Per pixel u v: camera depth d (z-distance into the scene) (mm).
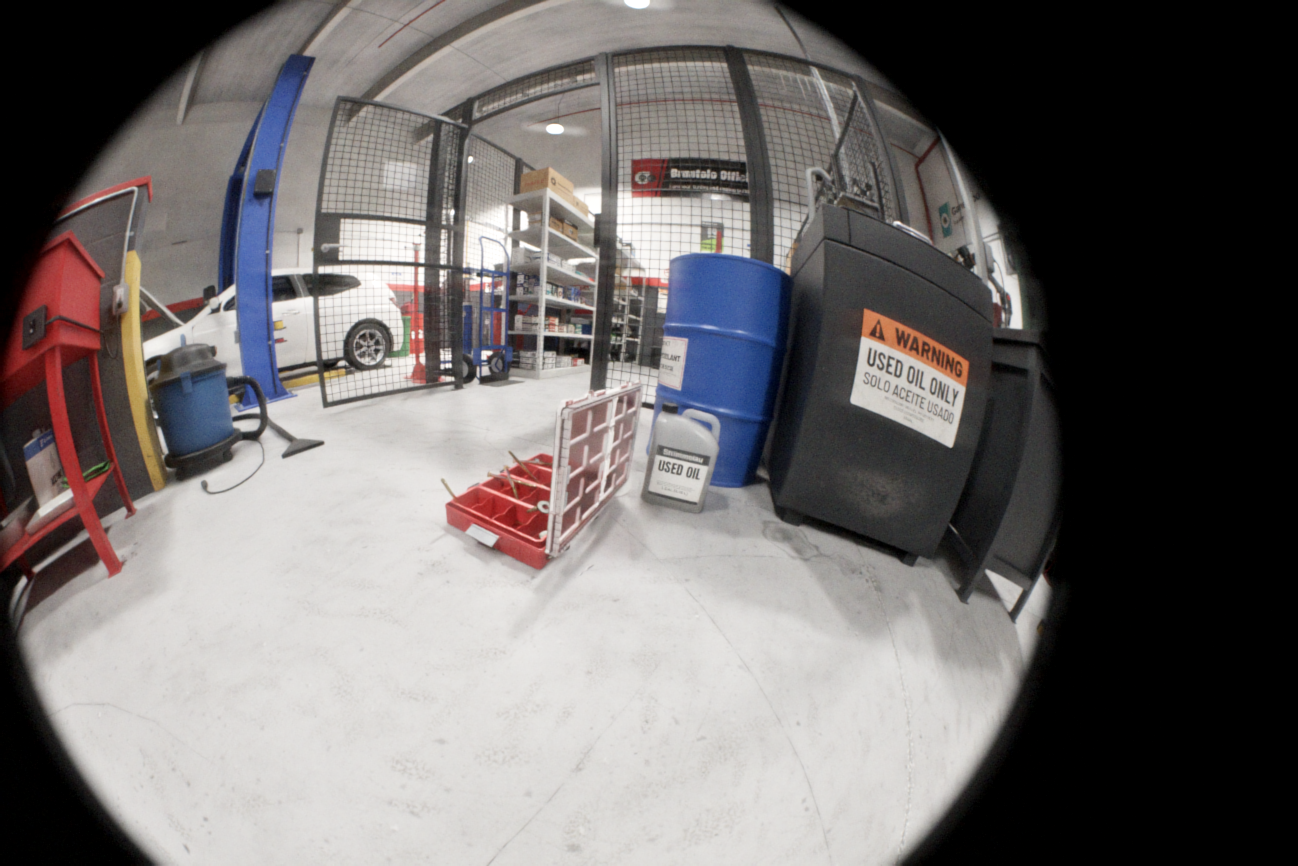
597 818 205
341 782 211
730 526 731
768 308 680
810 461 637
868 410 491
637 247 4557
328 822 159
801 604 462
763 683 333
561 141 4192
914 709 153
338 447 1142
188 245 2165
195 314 2851
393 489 852
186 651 279
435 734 296
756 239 908
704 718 305
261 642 357
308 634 397
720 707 315
